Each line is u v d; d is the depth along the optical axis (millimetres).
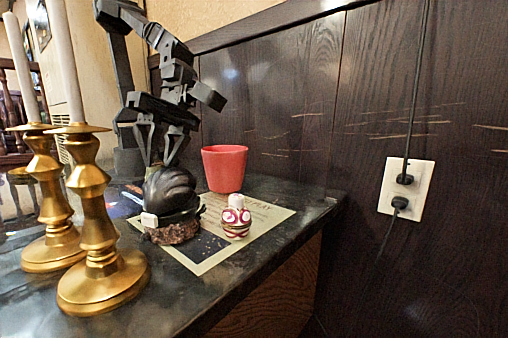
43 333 183
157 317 196
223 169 457
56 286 234
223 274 248
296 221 367
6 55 4229
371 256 492
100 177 197
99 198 204
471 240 375
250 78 625
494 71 324
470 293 389
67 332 184
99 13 532
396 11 385
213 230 341
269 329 385
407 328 470
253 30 574
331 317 593
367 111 444
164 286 231
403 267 453
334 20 450
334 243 547
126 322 192
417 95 387
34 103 238
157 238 294
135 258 245
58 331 184
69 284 209
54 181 259
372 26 412
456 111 358
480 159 350
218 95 336
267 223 361
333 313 587
